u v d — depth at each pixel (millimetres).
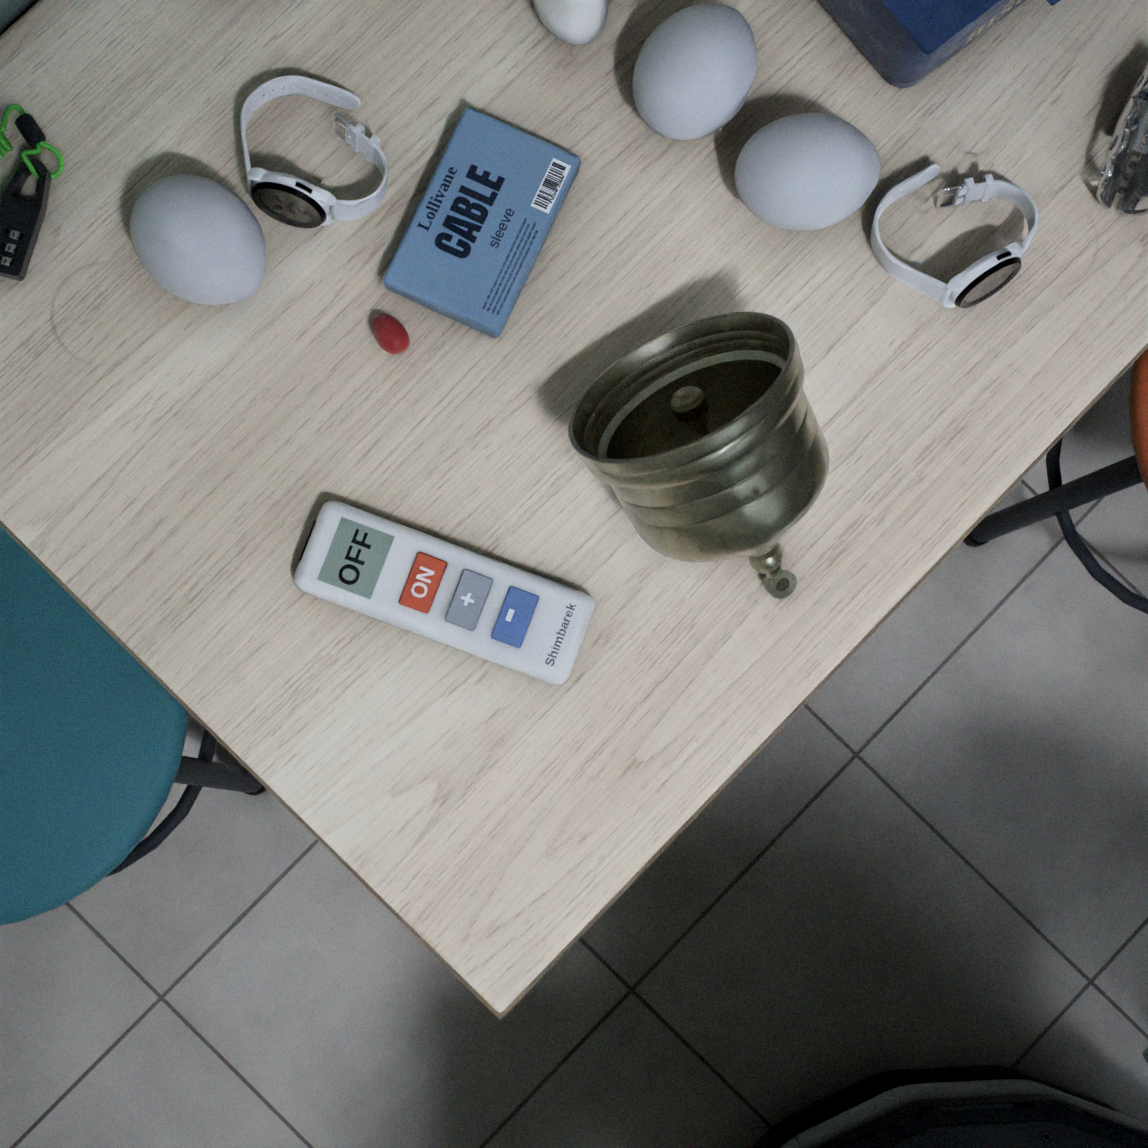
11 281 1042
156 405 1038
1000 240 1072
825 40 1081
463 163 1043
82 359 1039
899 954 1758
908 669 1789
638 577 1040
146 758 1301
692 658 1036
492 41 1071
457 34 1070
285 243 1052
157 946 1725
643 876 1754
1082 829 1779
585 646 1034
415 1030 1728
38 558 1026
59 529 1027
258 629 1026
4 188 1047
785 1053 1742
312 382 1043
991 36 1086
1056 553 1808
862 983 1753
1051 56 1086
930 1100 1516
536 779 1025
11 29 1058
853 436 1055
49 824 1292
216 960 1726
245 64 1062
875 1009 1751
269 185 1014
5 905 1285
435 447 1043
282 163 1057
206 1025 1719
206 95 1059
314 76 1063
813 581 1045
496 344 1051
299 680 1024
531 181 1044
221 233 989
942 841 1772
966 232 1072
